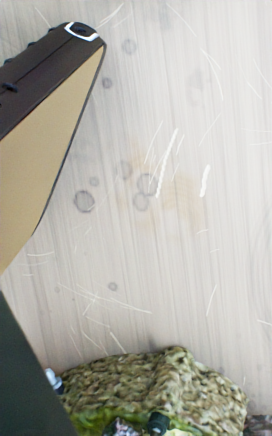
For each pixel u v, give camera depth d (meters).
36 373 0.100
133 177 0.340
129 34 0.315
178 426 0.335
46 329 0.382
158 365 0.361
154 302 0.363
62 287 0.370
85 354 0.383
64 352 0.385
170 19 0.309
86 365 0.383
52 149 0.297
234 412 0.355
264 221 0.335
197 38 0.310
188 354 0.366
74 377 0.376
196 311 0.360
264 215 0.334
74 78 0.276
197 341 0.366
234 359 0.366
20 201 0.281
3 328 0.114
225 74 0.313
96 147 0.338
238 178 0.330
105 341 0.378
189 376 0.356
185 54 0.313
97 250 0.358
